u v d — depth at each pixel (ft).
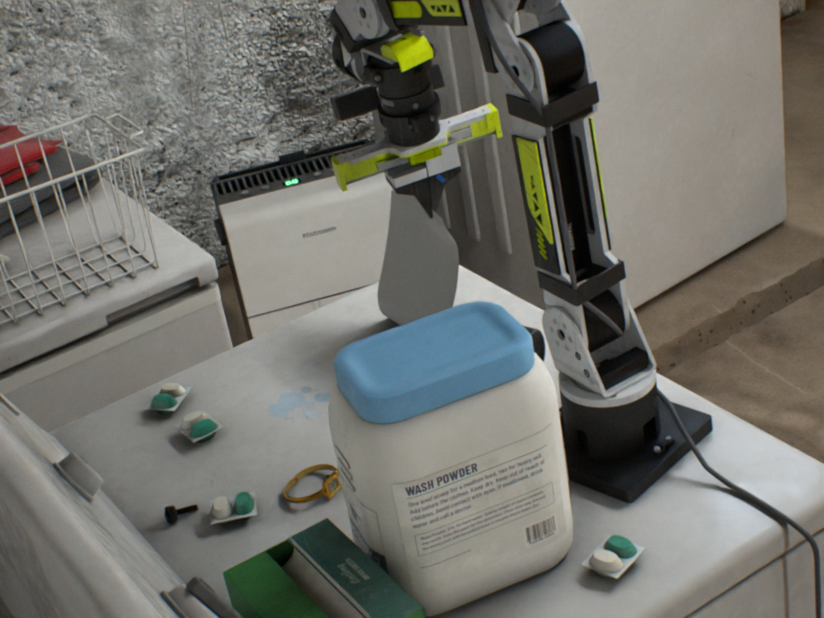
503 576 4.186
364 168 5.074
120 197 7.851
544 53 4.136
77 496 4.161
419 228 5.385
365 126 13.583
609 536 4.309
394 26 4.668
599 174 4.426
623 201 10.340
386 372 3.972
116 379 6.980
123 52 12.007
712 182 10.881
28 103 11.705
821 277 11.247
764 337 10.753
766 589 4.335
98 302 6.810
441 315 4.181
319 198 10.265
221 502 4.723
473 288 5.827
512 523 4.112
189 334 7.119
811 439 9.596
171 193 12.657
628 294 10.675
